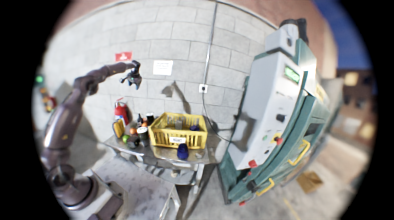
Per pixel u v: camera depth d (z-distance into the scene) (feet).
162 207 0.660
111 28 1.252
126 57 1.831
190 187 2.540
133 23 1.431
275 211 1.309
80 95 0.307
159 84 2.363
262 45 2.199
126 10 1.130
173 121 2.530
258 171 1.327
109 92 2.105
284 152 0.982
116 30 1.352
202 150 1.608
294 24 0.776
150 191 0.832
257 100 0.911
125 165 1.073
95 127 2.458
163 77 2.306
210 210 1.719
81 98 0.321
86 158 1.584
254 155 0.999
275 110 0.756
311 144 1.354
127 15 1.233
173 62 2.188
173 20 1.668
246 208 1.705
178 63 2.221
